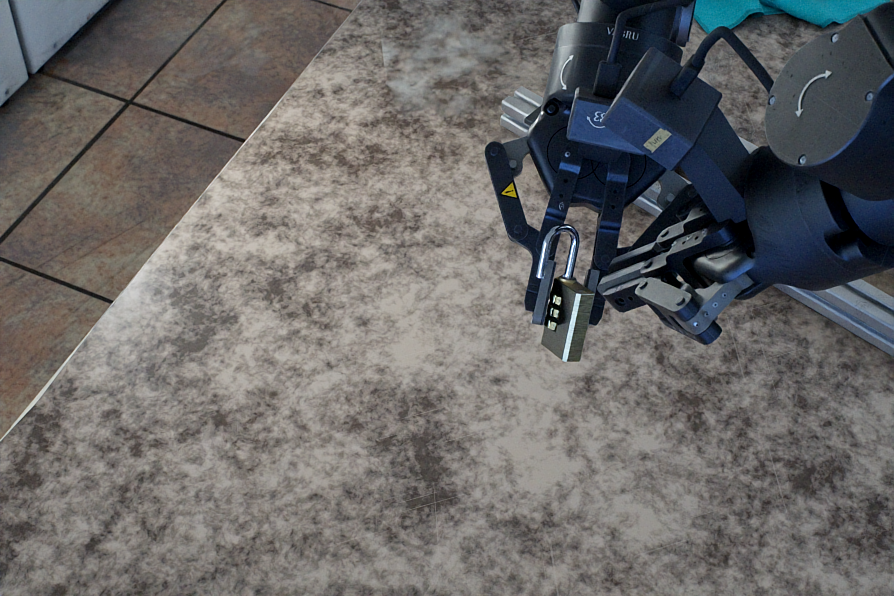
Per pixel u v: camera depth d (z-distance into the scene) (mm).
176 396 1015
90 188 2431
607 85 695
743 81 1275
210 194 1158
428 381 1030
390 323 1068
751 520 955
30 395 2123
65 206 2400
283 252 1115
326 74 1267
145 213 2393
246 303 1078
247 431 996
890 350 1052
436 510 955
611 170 765
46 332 2208
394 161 1191
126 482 964
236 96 2606
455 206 1156
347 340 1055
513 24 1324
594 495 966
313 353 1046
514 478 974
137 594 906
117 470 971
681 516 956
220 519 946
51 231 2359
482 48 1298
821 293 1067
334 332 1060
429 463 981
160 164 2477
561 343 768
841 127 523
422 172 1182
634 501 963
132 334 1054
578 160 766
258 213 1145
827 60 539
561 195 775
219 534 938
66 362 1039
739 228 651
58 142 2509
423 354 1048
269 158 1190
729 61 1294
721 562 932
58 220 2377
